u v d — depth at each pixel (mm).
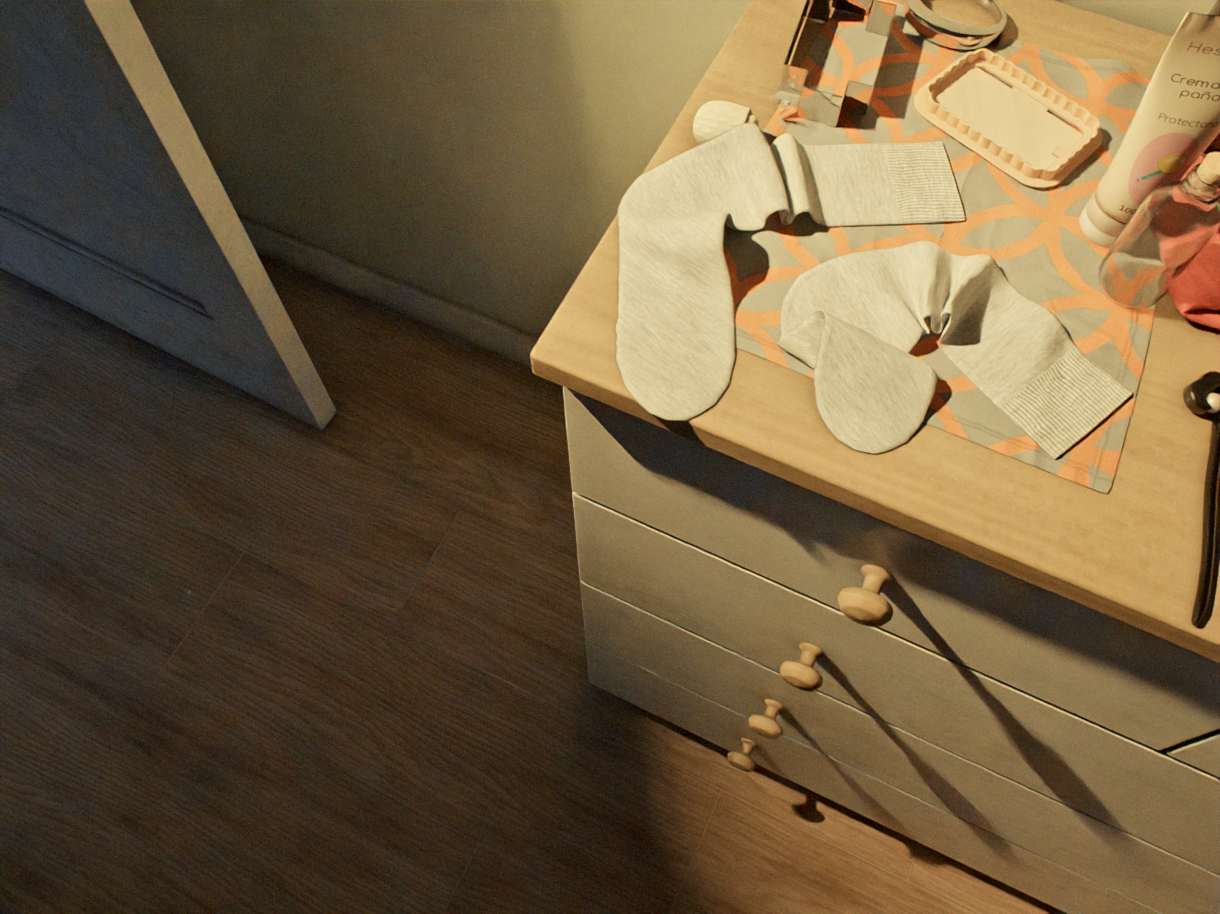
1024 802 840
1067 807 801
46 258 1458
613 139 1038
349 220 1440
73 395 1523
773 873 1196
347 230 1468
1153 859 811
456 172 1217
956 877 1192
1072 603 521
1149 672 546
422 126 1170
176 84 1344
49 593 1369
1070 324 553
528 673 1314
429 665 1320
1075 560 487
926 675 701
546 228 1229
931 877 1192
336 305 1602
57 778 1250
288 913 1176
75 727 1281
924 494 504
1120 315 556
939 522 497
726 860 1203
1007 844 977
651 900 1182
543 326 1439
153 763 1259
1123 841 808
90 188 1170
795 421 525
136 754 1265
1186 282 544
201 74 1295
